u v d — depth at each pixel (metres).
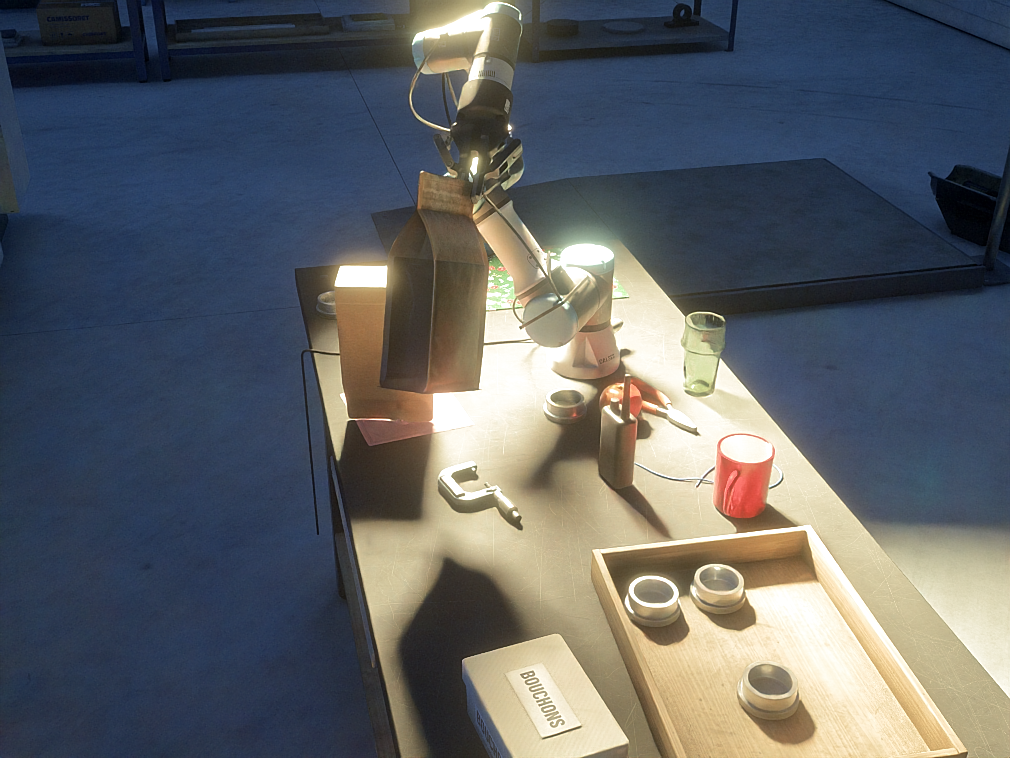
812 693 1.345
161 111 6.108
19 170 4.573
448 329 1.536
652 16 8.156
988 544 2.940
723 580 1.508
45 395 3.549
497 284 2.317
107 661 2.553
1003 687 2.505
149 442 3.323
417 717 1.315
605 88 6.555
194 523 2.991
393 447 1.801
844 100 6.379
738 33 7.730
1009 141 5.772
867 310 4.104
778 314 4.071
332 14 8.135
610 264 1.928
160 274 4.325
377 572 1.537
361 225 4.758
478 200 1.788
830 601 1.486
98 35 6.506
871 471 3.222
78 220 4.781
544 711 1.217
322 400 1.938
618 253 2.464
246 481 3.157
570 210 4.698
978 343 3.892
